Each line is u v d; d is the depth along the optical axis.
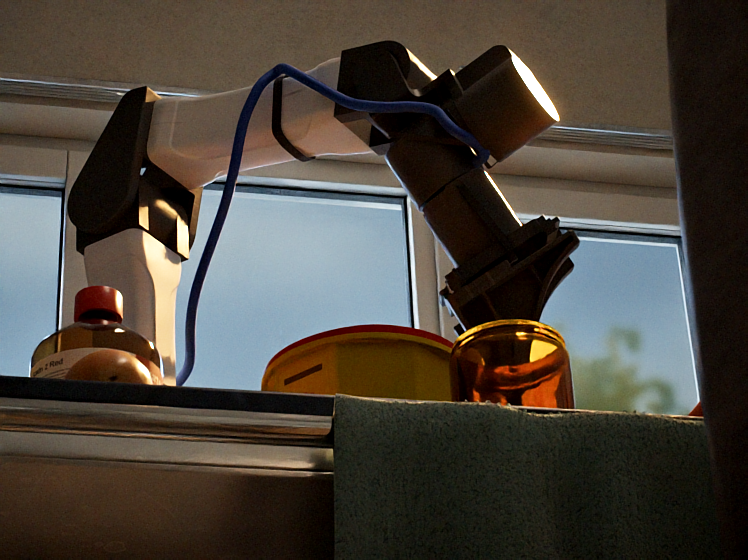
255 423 0.995
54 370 1.224
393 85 1.503
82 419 0.979
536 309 1.424
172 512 1.053
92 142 3.717
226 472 1.017
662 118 3.822
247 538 1.085
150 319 1.566
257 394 1.073
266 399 1.073
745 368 0.552
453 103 1.481
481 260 1.445
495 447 1.005
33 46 3.624
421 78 1.523
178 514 1.055
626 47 3.898
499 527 0.978
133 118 1.632
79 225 1.610
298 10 3.787
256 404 1.070
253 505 1.050
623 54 3.887
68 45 3.640
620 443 1.020
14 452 1.000
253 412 1.002
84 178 1.632
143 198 1.611
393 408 1.010
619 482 1.006
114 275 1.590
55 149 3.667
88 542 1.081
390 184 3.799
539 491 0.997
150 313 1.569
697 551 1.007
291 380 1.300
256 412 1.003
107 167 1.623
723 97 0.593
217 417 0.993
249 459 1.024
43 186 3.659
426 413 1.012
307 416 1.004
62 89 3.607
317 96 1.552
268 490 1.035
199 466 1.016
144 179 1.629
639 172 3.880
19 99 3.621
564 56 3.856
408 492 0.989
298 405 1.075
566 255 1.425
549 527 0.990
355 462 0.984
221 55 3.696
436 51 3.800
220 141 1.600
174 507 1.048
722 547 0.551
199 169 1.632
